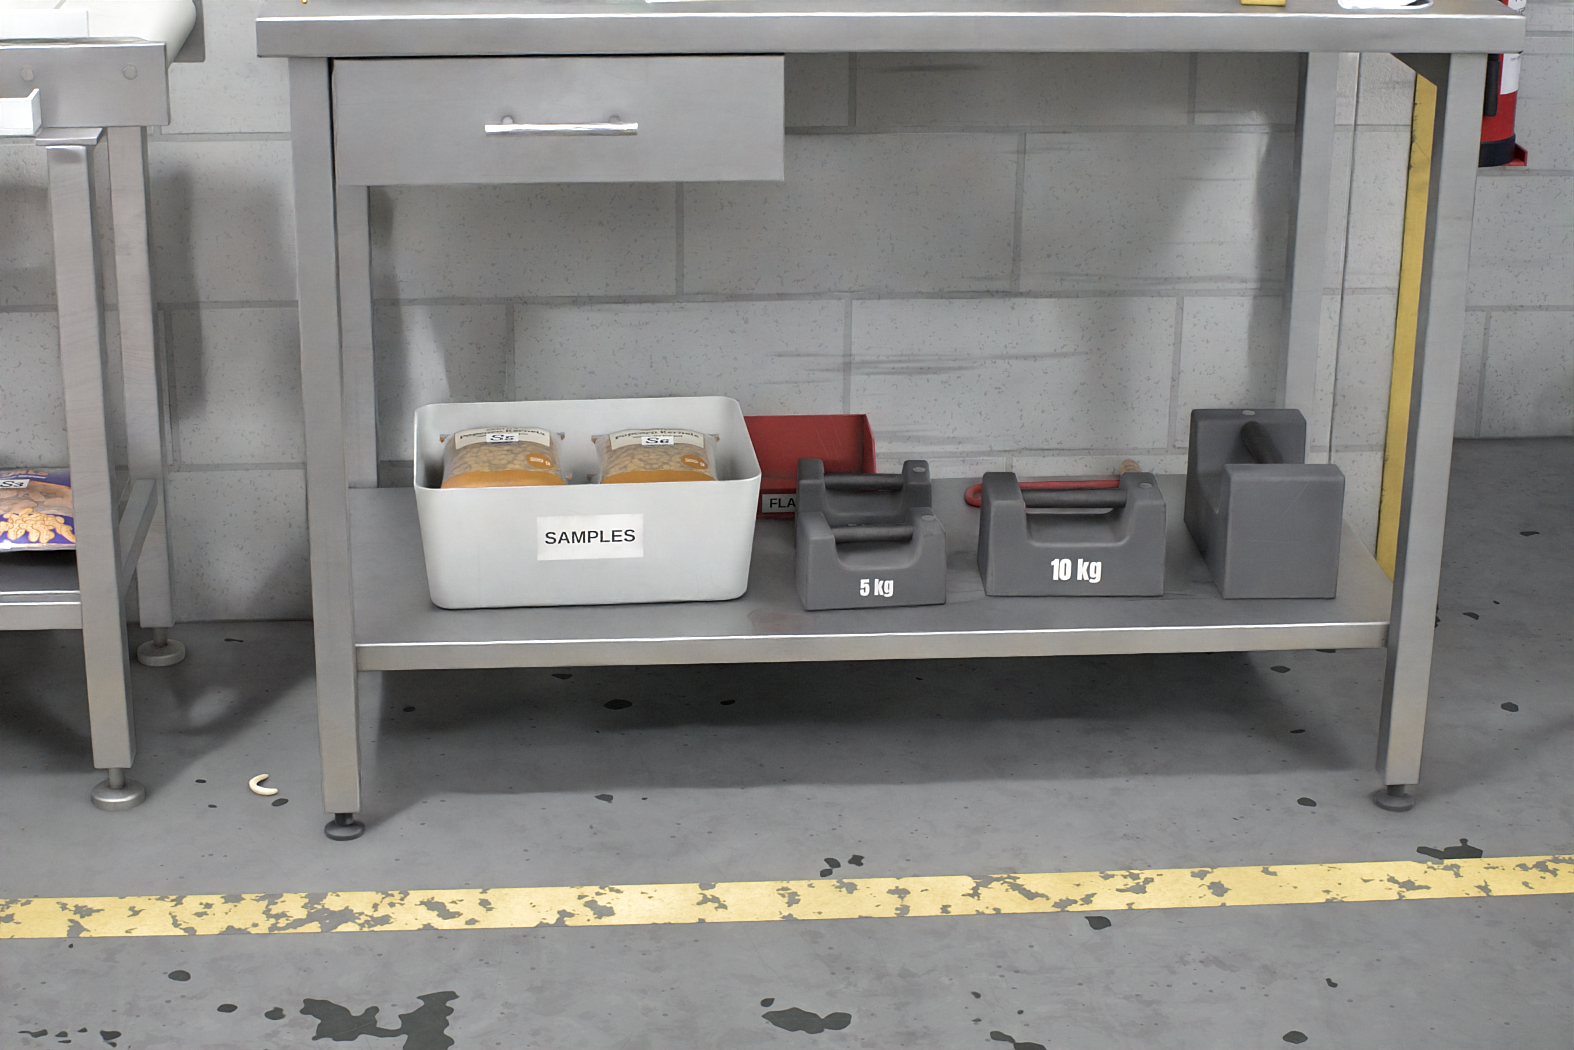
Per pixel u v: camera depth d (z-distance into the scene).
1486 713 3.217
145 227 3.132
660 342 3.351
